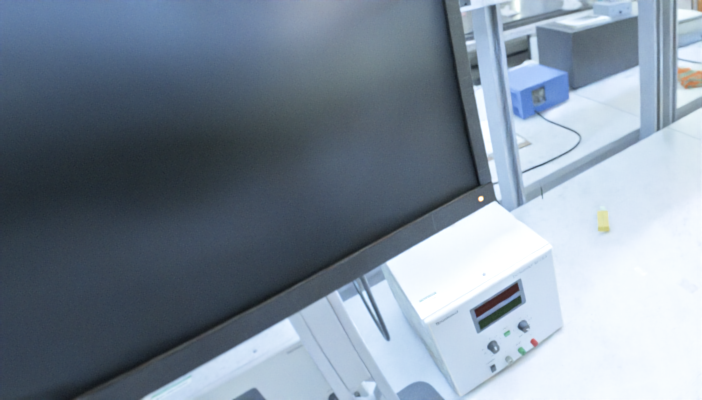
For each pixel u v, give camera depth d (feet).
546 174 4.214
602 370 2.303
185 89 0.848
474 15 3.111
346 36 1.134
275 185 1.052
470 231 2.432
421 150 1.422
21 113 0.726
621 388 2.193
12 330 0.785
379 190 1.328
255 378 1.577
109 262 0.829
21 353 0.799
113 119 0.785
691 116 5.244
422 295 1.981
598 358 2.378
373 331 2.505
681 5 14.762
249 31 0.921
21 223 0.754
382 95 1.270
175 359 0.933
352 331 1.675
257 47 0.944
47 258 0.781
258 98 0.973
